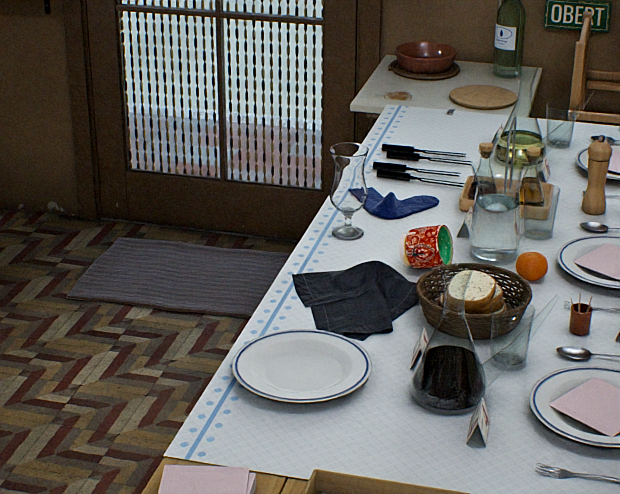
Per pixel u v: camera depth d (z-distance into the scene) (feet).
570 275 8.056
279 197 14.032
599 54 12.385
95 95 14.080
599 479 6.058
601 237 8.426
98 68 13.922
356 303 7.622
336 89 13.289
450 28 12.673
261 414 6.576
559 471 6.113
